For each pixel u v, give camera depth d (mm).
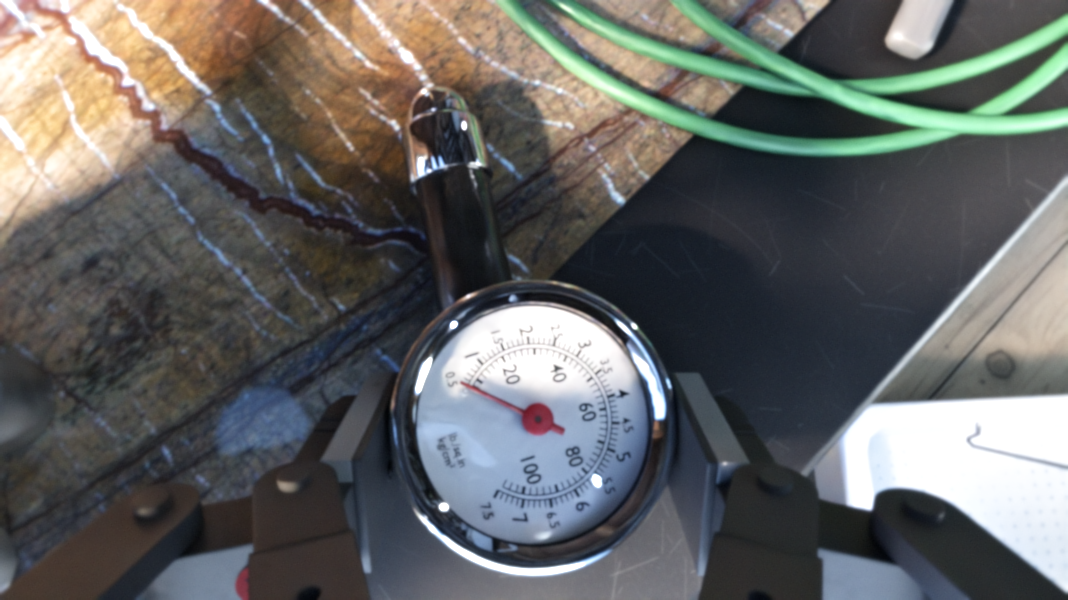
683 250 160
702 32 168
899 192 162
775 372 154
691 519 114
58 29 172
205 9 172
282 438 150
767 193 162
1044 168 162
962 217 160
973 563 80
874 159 164
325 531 86
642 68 167
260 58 169
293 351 154
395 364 153
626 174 161
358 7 172
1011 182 162
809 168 164
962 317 896
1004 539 745
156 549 84
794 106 167
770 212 161
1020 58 169
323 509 91
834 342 155
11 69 170
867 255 159
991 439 769
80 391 153
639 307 157
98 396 152
